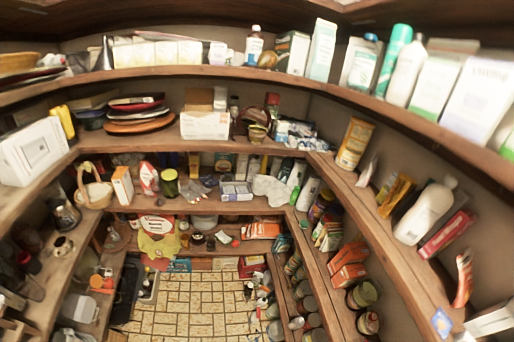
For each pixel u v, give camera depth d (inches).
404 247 13.31
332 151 31.21
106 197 32.76
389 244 13.72
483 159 5.13
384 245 13.65
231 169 48.23
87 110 28.82
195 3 20.25
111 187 34.96
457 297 7.17
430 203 10.74
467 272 7.24
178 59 20.12
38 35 18.74
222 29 29.79
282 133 30.50
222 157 45.84
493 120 4.53
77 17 17.97
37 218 27.10
